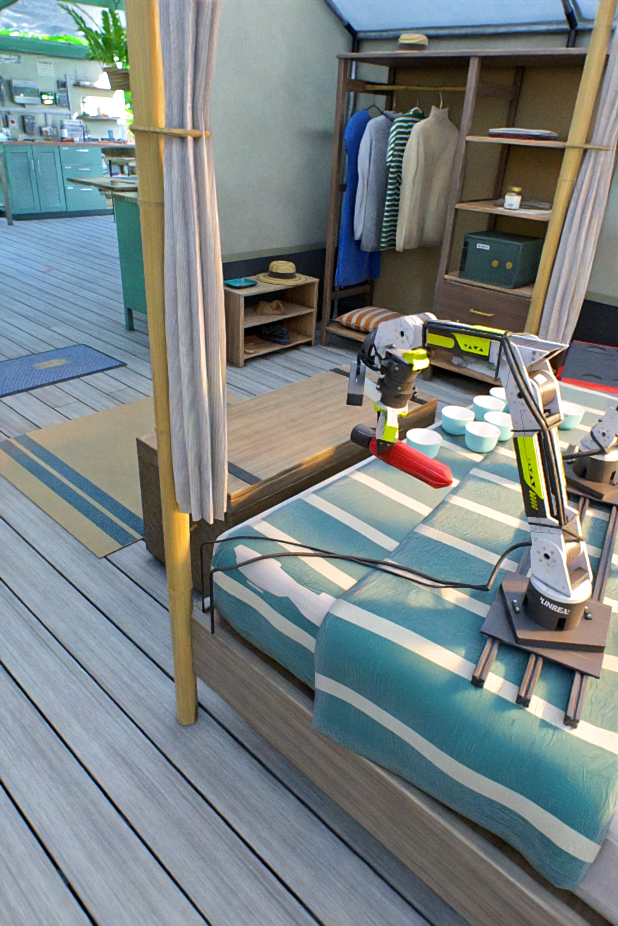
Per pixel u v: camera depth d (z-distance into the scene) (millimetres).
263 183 3745
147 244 969
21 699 1550
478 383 3668
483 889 961
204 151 844
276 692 1202
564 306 2106
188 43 778
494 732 897
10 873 1199
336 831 1306
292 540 1259
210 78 813
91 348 3822
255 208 3769
